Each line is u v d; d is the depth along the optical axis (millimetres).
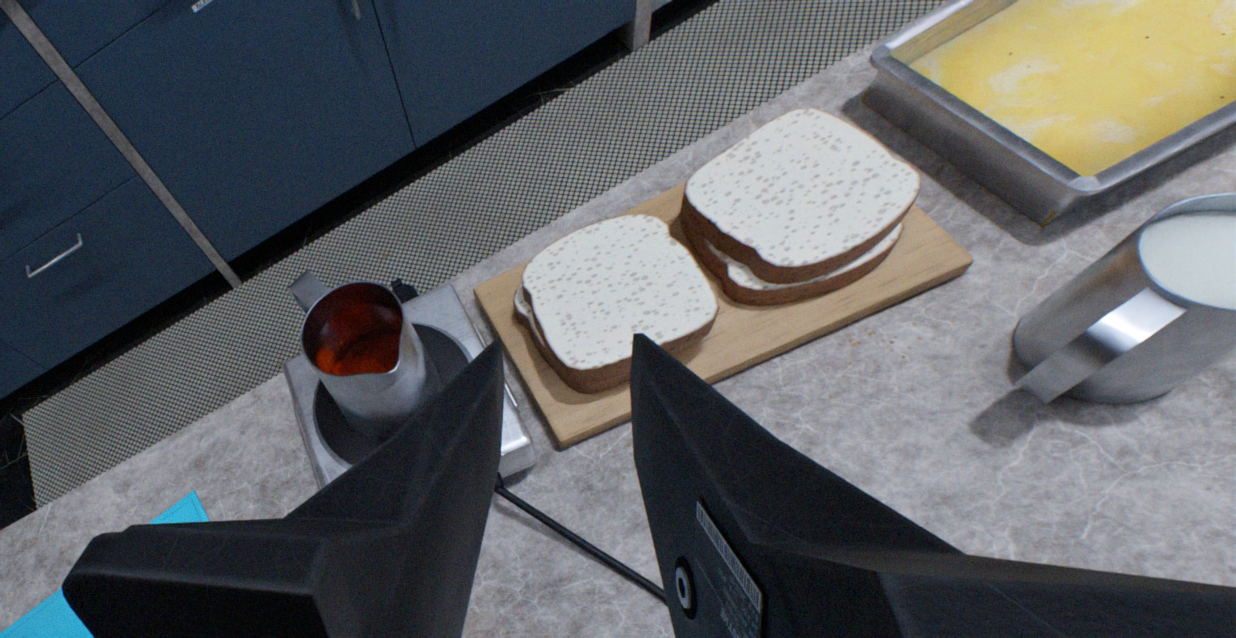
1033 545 352
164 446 592
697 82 1629
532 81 1794
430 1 1433
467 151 1813
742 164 431
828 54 1530
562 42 1640
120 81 1344
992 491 366
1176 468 342
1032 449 367
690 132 1586
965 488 371
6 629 578
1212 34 397
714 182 434
